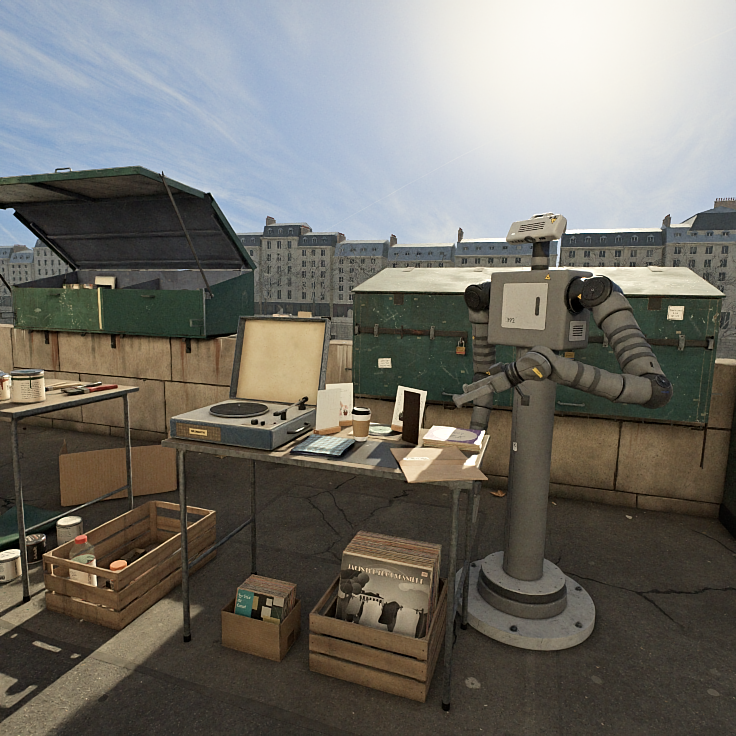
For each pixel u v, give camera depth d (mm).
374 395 3389
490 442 3169
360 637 1501
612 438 2932
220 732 1348
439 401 3245
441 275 3408
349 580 1690
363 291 3102
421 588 1613
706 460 2785
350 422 1842
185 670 1570
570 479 3036
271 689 1501
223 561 2228
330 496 2996
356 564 1692
